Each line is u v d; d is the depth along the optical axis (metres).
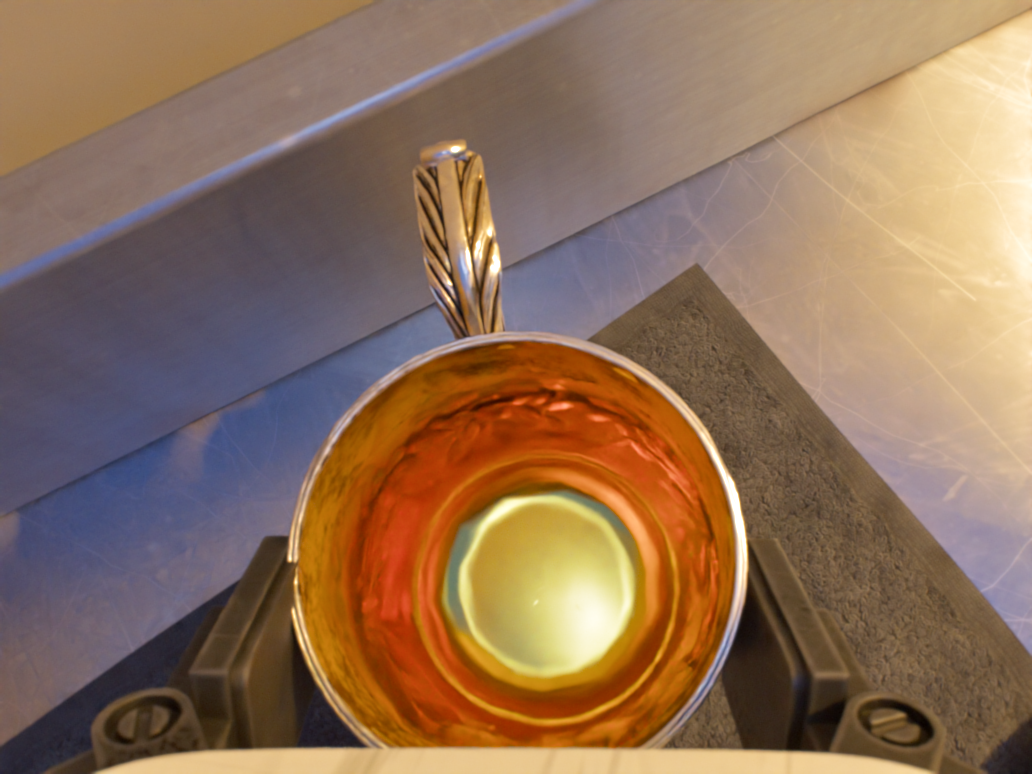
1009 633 0.229
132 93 0.219
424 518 0.231
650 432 0.197
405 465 0.210
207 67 0.223
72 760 0.115
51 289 0.181
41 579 0.258
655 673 0.217
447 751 0.089
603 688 0.222
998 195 0.268
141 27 0.203
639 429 0.205
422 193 0.160
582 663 0.226
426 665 0.220
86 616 0.254
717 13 0.205
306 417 0.266
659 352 0.259
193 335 0.223
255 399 0.269
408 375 0.159
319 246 0.214
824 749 0.118
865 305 0.262
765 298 0.265
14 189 0.179
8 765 0.240
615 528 0.235
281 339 0.246
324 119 0.178
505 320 0.270
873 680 0.229
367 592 0.207
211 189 0.178
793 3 0.216
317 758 0.088
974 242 0.264
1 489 0.248
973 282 0.261
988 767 0.221
